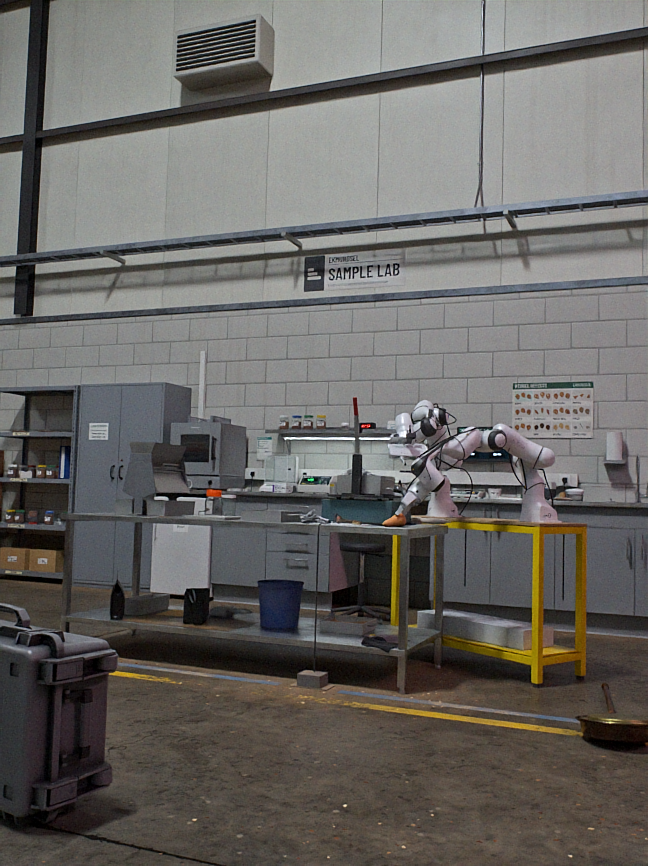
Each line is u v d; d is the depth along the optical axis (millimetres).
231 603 6837
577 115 6712
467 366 6903
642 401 6373
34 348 8633
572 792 2638
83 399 7787
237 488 6910
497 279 6860
